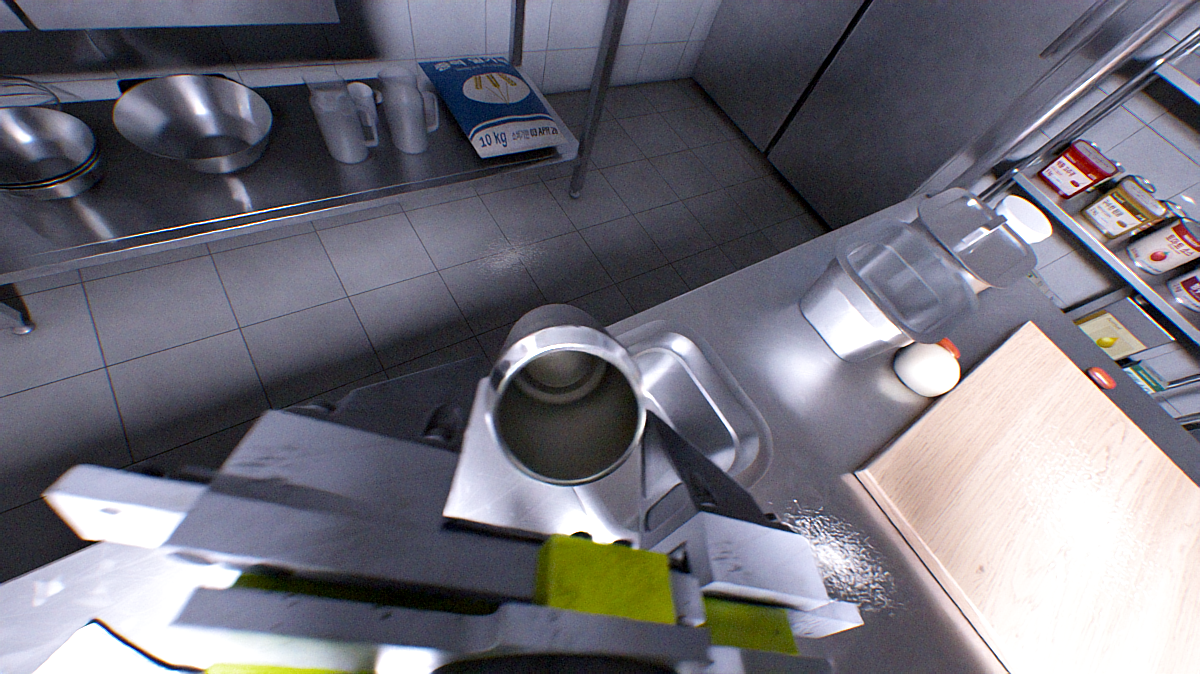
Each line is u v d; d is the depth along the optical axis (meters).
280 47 1.384
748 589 0.113
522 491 0.371
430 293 1.422
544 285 1.558
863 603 0.407
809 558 0.129
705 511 0.126
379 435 0.095
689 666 0.084
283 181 1.235
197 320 1.194
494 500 0.362
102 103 1.195
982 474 0.496
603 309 1.579
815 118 1.965
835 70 1.821
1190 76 1.319
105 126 1.166
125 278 1.194
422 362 1.309
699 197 2.020
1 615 0.260
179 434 1.064
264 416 0.087
